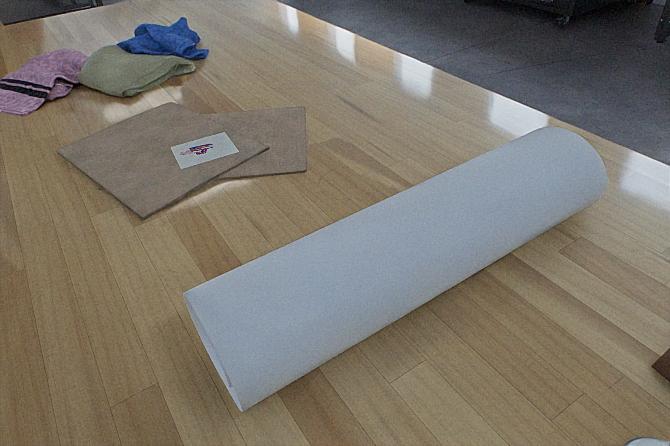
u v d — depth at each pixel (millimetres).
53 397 423
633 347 428
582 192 520
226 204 632
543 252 528
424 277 430
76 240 592
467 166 515
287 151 721
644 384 400
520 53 2961
